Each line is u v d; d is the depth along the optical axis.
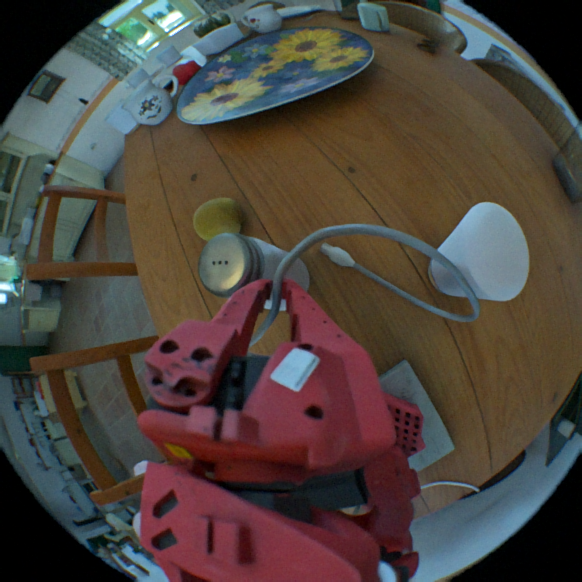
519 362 0.141
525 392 0.130
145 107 0.273
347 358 0.065
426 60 0.183
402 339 0.190
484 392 0.154
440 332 0.179
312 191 0.226
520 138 0.135
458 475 0.142
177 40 0.926
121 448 1.459
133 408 0.430
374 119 0.211
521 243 0.074
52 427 1.555
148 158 0.330
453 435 0.159
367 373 0.060
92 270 0.478
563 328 0.111
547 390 0.110
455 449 0.154
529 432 0.108
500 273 0.079
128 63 0.732
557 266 0.123
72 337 1.846
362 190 0.211
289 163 0.237
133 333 1.349
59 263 0.375
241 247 0.120
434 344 0.180
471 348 0.167
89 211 1.658
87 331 1.648
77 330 1.769
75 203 1.421
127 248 1.445
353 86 0.221
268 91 0.236
